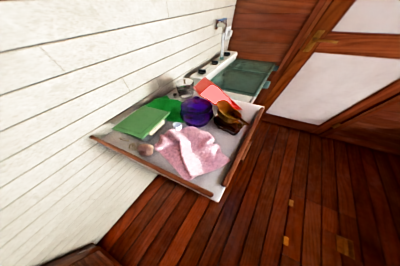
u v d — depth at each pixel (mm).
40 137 327
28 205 383
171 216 956
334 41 743
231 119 400
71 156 419
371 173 1125
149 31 429
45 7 237
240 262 782
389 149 1210
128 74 445
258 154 1293
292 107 1285
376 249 800
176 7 470
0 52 226
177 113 532
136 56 435
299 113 1308
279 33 852
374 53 750
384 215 917
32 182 362
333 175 1124
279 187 1071
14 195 342
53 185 416
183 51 625
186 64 700
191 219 940
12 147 293
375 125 1082
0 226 350
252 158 1265
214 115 530
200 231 890
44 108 305
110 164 590
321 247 818
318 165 1192
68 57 297
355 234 852
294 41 848
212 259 795
